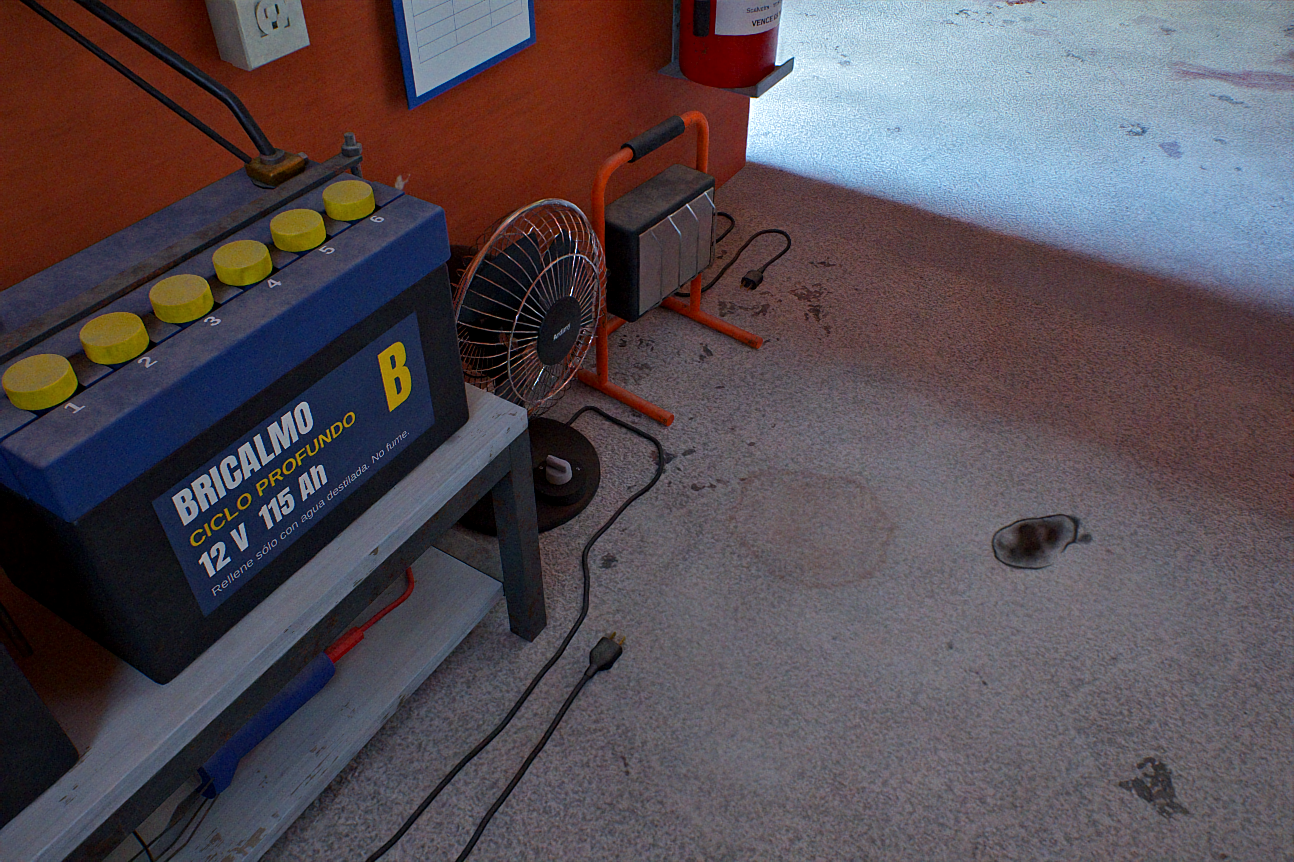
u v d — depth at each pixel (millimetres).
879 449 1347
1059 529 1243
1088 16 2534
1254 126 2081
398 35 1022
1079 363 1489
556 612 1141
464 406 879
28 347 620
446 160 1184
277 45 878
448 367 837
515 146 1289
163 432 607
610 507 1263
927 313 1578
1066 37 2429
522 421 914
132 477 599
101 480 581
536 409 1192
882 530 1239
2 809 609
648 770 998
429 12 1046
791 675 1082
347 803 970
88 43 708
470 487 878
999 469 1321
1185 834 956
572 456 1295
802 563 1198
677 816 963
